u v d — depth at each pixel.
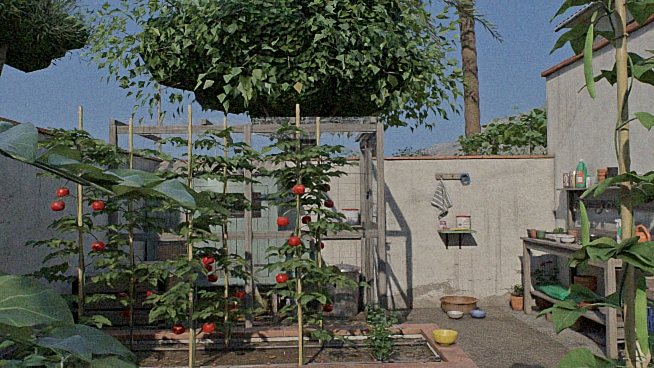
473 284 6.526
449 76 9.380
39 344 0.430
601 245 0.997
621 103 1.086
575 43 1.259
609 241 1.040
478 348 4.732
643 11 1.156
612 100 5.330
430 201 6.545
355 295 6.091
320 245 3.518
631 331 1.070
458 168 6.564
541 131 9.132
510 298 6.323
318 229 3.520
